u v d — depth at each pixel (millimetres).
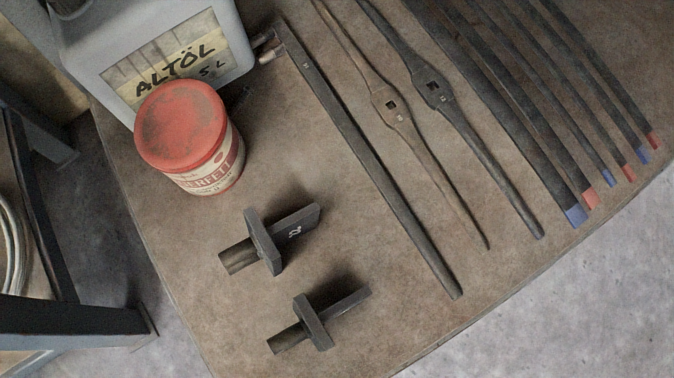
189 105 474
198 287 537
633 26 640
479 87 599
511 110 590
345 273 542
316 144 585
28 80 624
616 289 689
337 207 563
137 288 695
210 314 528
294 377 508
